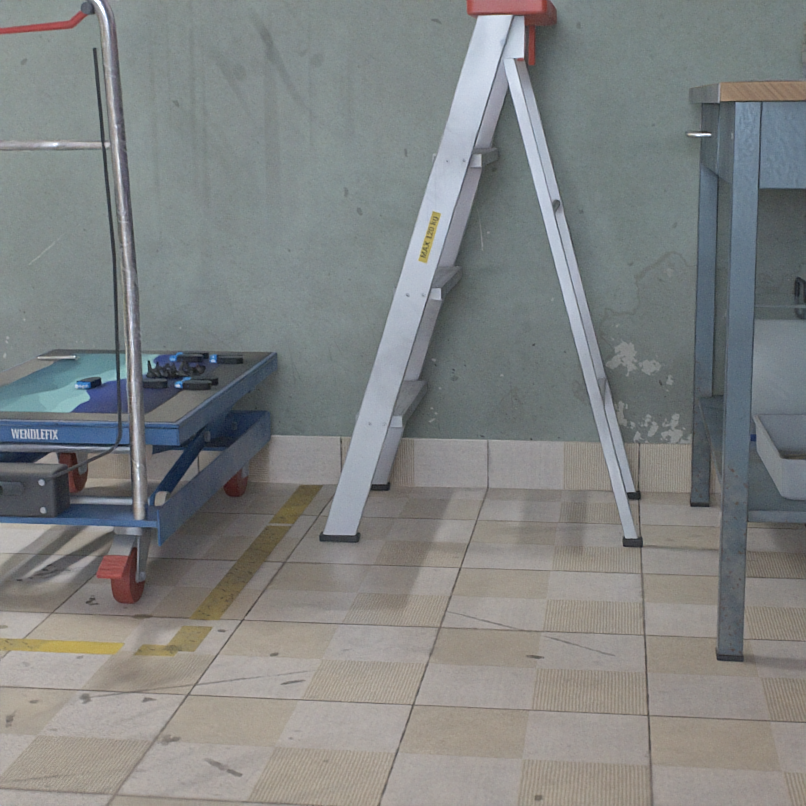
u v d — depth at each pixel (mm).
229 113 3079
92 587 2520
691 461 2991
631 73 2957
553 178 2943
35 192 3166
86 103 3116
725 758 1841
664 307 3033
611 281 3038
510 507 2993
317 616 2366
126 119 3111
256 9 3033
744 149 2026
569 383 3088
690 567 2597
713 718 1961
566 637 2263
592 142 2992
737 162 2030
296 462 3193
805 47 2730
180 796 1754
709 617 2345
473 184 2987
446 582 2528
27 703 2032
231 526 2877
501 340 3090
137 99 3100
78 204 3158
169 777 1804
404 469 3163
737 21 2912
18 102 3135
